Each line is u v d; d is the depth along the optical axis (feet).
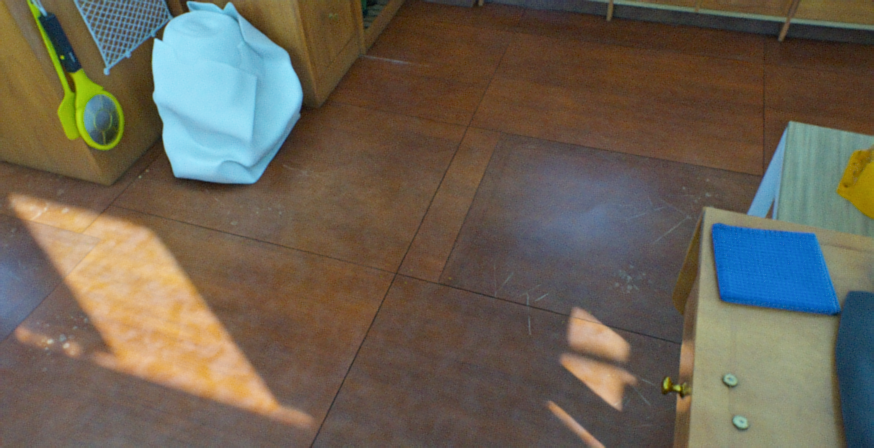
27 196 7.242
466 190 7.102
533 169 7.308
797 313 3.005
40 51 6.168
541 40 9.212
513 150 7.554
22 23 5.955
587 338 5.713
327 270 6.357
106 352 5.785
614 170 7.246
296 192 7.164
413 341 5.744
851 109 7.843
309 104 8.252
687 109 7.970
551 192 7.033
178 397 5.449
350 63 8.874
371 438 5.132
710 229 3.384
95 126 6.837
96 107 6.831
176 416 5.329
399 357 5.635
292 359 5.662
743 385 2.759
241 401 5.400
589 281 6.157
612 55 8.871
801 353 2.859
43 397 5.500
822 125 7.657
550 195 7.001
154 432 5.240
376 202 7.013
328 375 5.537
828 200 4.289
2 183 7.403
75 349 5.820
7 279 6.415
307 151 7.659
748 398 2.717
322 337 5.809
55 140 7.029
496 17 9.705
